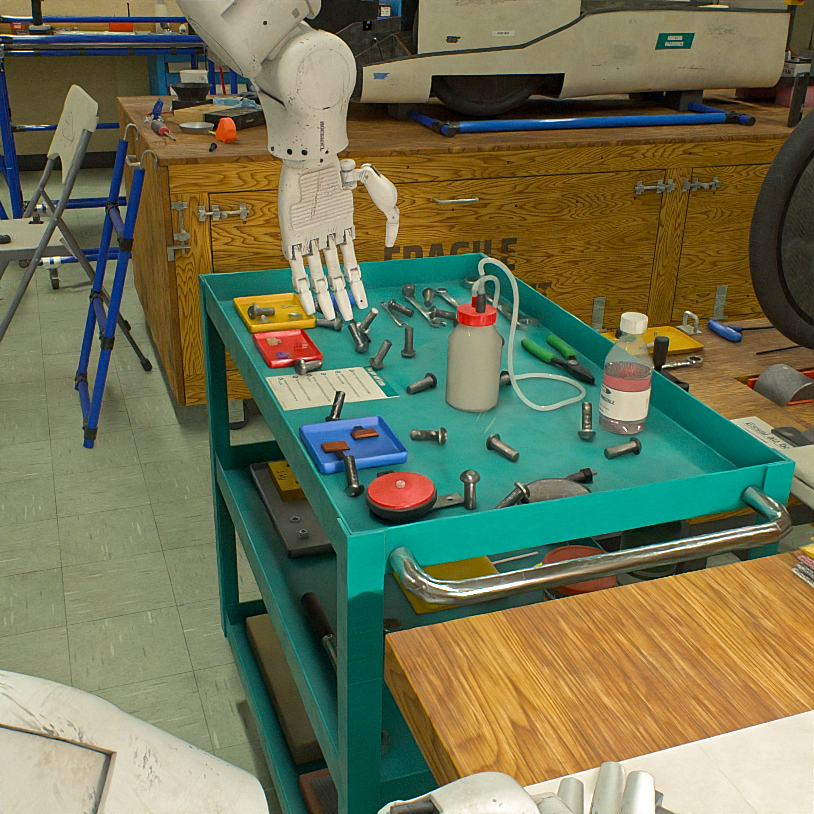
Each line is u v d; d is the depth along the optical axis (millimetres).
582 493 1009
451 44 2935
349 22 4297
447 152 2793
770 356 1918
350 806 1013
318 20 4242
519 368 1358
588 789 627
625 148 2978
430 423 1195
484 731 672
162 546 2398
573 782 404
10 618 2131
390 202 1026
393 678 757
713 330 2027
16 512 2523
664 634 772
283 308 1548
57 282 4079
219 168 2599
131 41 3814
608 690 712
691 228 3175
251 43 871
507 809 302
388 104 3242
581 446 1150
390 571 913
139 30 6023
